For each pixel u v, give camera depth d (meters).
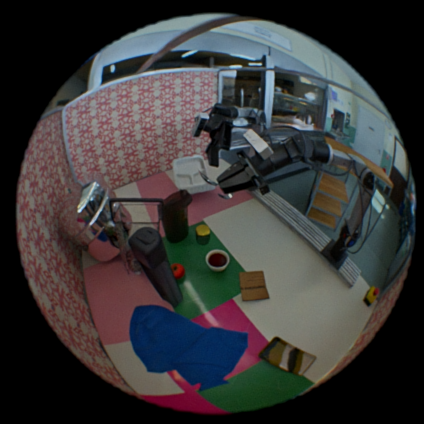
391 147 1.909
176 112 0.946
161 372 0.305
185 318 0.470
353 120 2.922
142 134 0.924
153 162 1.082
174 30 0.538
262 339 0.422
